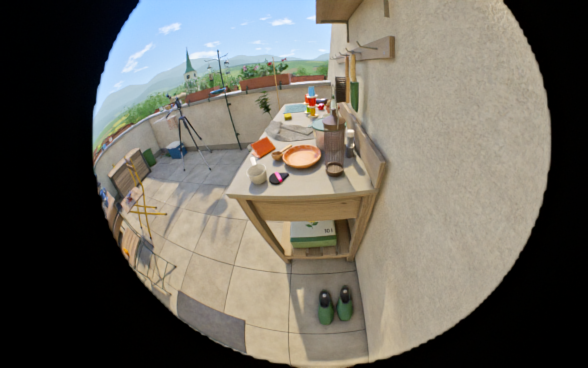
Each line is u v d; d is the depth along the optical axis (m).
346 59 0.672
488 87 0.097
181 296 0.332
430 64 0.199
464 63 0.126
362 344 0.254
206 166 2.003
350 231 1.101
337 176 0.513
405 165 0.326
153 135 2.179
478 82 0.111
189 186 1.562
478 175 0.122
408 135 0.308
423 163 0.254
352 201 0.528
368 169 0.508
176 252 0.712
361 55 0.523
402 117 0.329
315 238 0.786
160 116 2.027
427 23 0.170
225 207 1.331
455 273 0.109
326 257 0.792
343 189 0.459
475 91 0.120
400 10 0.229
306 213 0.556
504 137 0.082
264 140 0.687
